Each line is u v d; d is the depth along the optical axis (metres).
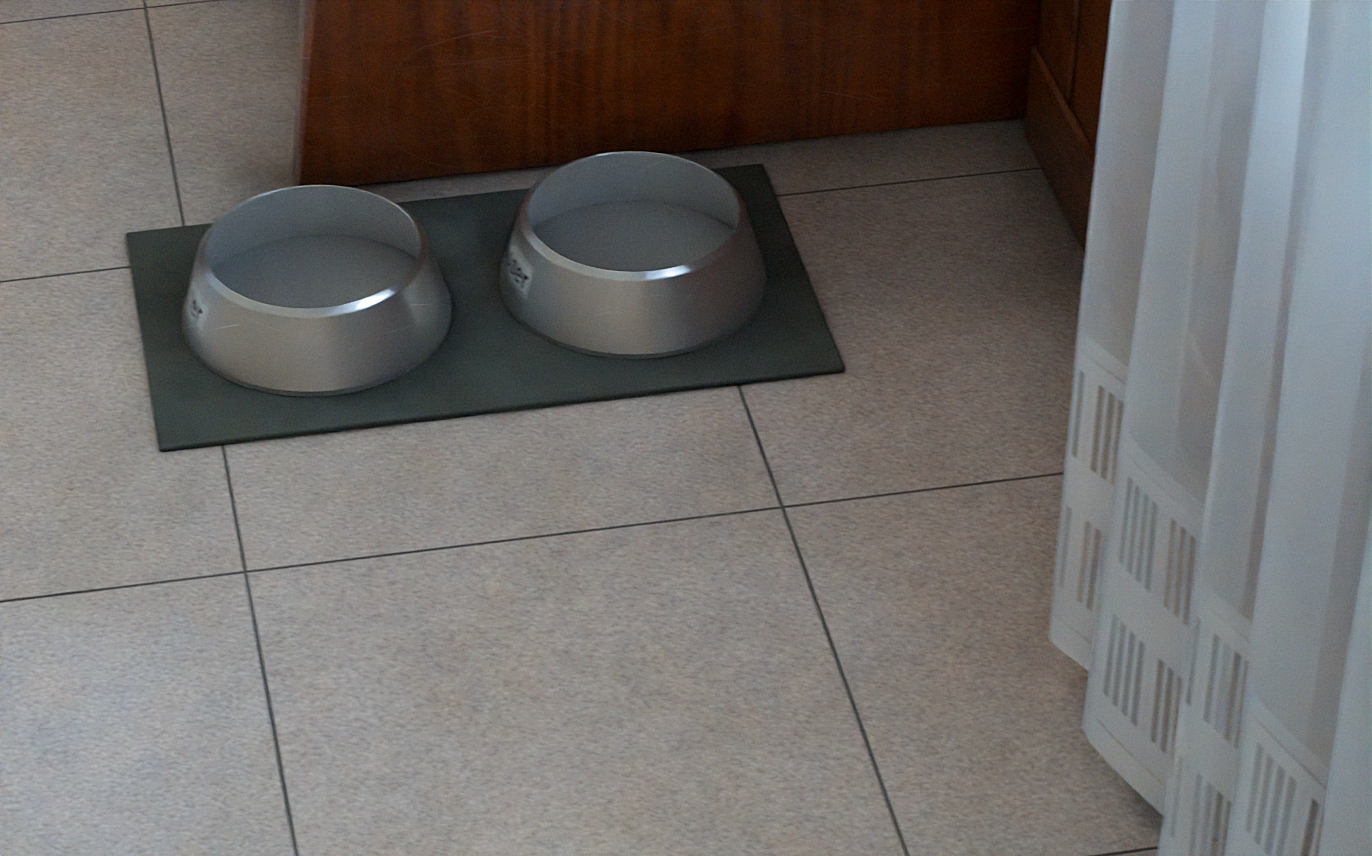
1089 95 2.453
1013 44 2.584
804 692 2.163
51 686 2.174
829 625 2.208
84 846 2.070
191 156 2.603
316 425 2.355
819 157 2.592
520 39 2.513
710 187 2.494
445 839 2.072
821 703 2.155
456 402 2.372
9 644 2.203
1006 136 2.611
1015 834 2.069
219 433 2.350
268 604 2.229
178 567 2.256
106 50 2.713
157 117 2.642
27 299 2.473
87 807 2.095
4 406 2.383
